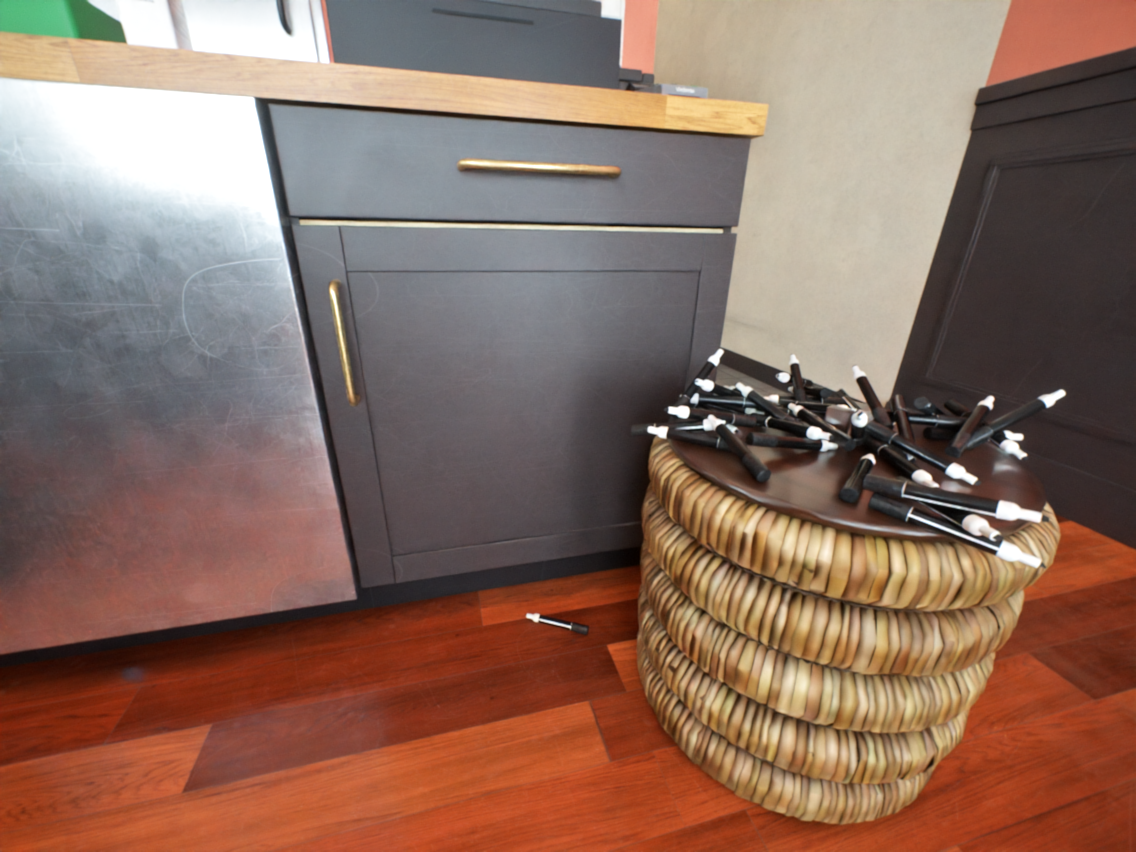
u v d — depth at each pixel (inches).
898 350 70.64
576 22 26.96
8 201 20.77
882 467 22.35
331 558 31.42
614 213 28.47
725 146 28.58
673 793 25.96
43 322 22.73
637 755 27.84
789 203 89.35
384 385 29.25
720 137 28.31
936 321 64.88
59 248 21.82
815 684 20.79
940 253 63.59
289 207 24.33
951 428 25.35
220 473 27.51
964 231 60.50
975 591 17.56
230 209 22.84
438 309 28.31
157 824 24.24
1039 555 18.51
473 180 25.93
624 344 32.20
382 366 28.78
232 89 21.68
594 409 33.55
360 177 24.59
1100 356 49.05
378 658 33.92
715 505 21.08
